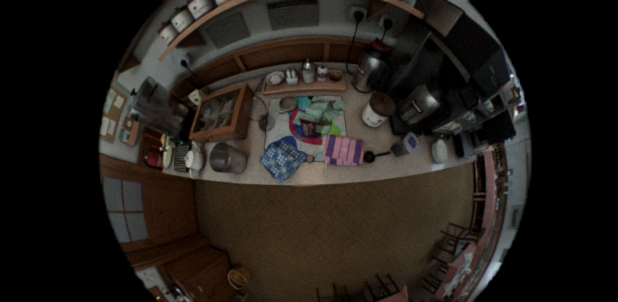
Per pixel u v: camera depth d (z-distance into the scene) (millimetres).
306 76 522
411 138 401
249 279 1003
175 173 472
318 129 523
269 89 570
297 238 1207
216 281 580
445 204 1225
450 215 1163
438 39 116
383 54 332
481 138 284
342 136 508
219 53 377
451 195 1251
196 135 420
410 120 442
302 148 507
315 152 503
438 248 1025
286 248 1173
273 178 481
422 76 331
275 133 522
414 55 248
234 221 1228
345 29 359
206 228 1167
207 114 492
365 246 1169
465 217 1088
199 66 390
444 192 1276
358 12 229
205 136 425
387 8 146
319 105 516
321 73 519
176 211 827
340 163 483
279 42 410
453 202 1216
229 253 1101
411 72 332
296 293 975
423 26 133
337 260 1133
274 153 460
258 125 532
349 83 588
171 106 302
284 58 530
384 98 390
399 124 493
